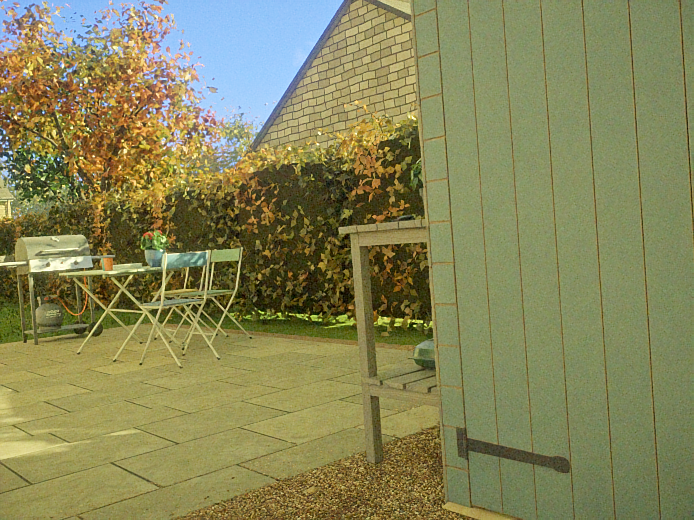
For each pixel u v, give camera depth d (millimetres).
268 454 2762
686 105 1506
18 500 2438
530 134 1798
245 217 7683
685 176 1514
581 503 1767
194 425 3300
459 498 2075
